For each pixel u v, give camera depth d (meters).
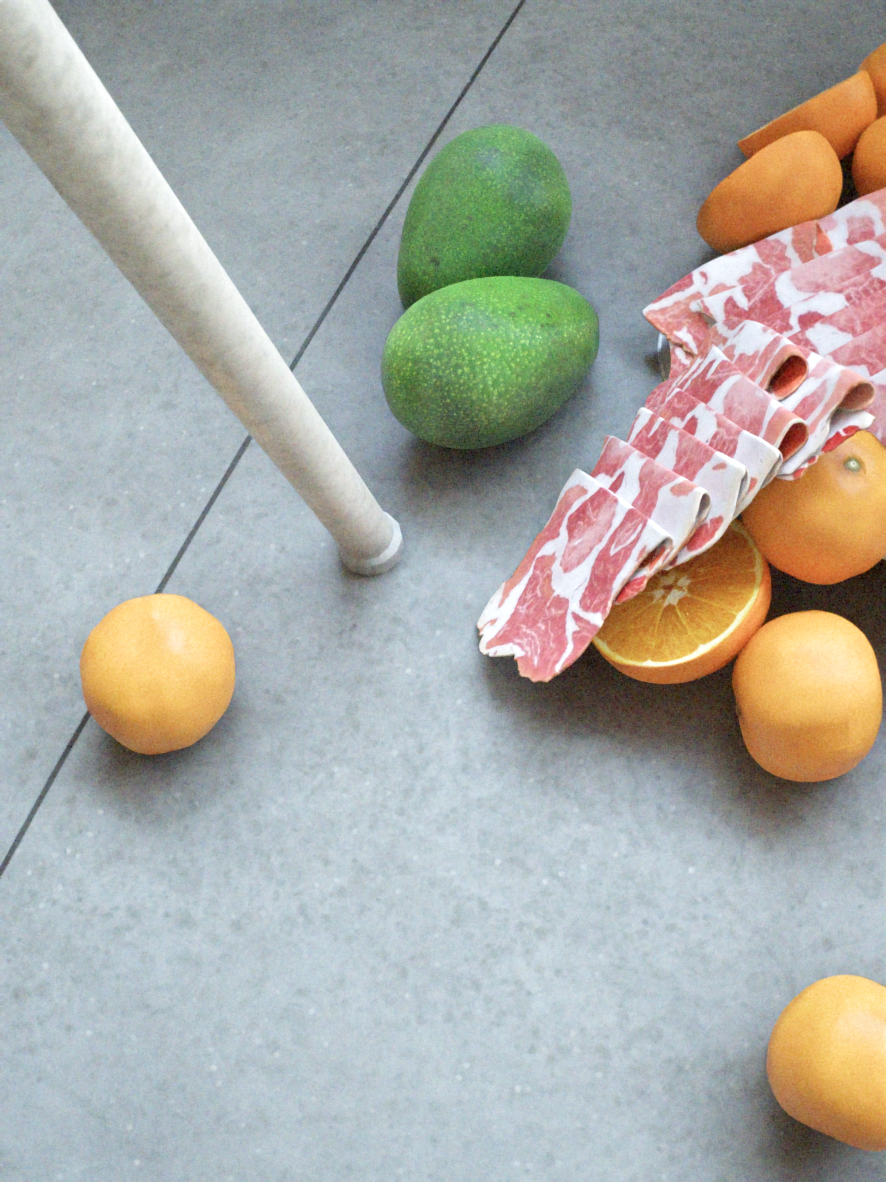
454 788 0.454
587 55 0.637
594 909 0.428
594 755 0.455
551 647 0.435
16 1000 0.431
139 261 0.286
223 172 0.621
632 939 0.421
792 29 0.634
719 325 0.497
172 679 0.432
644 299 0.553
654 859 0.434
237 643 0.492
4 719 0.486
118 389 0.560
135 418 0.551
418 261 0.515
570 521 0.473
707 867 0.430
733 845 0.433
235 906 0.441
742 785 0.443
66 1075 0.416
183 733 0.441
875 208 0.500
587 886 0.432
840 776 0.440
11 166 0.644
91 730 0.480
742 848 0.432
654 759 0.451
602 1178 0.384
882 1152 0.376
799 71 0.617
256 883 0.445
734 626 0.423
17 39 0.216
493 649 0.462
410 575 0.498
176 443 0.541
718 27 0.639
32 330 0.583
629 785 0.448
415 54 0.650
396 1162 0.393
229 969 0.430
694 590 0.441
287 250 0.589
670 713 0.459
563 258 0.569
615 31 0.644
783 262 0.506
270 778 0.463
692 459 0.434
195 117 0.644
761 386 0.436
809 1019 0.357
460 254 0.510
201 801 0.462
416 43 0.655
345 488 0.433
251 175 0.617
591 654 0.474
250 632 0.494
